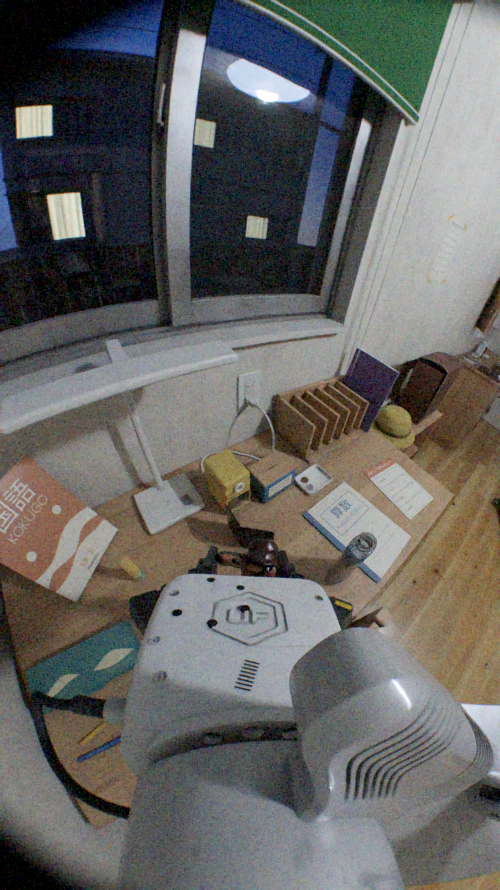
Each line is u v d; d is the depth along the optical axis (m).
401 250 0.698
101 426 0.439
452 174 0.572
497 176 0.696
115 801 0.190
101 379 0.258
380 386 0.847
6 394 0.269
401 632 1.133
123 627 0.366
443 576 1.394
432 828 0.243
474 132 0.476
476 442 2.534
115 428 0.466
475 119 0.437
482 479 2.121
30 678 0.249
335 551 0.615
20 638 0.297
